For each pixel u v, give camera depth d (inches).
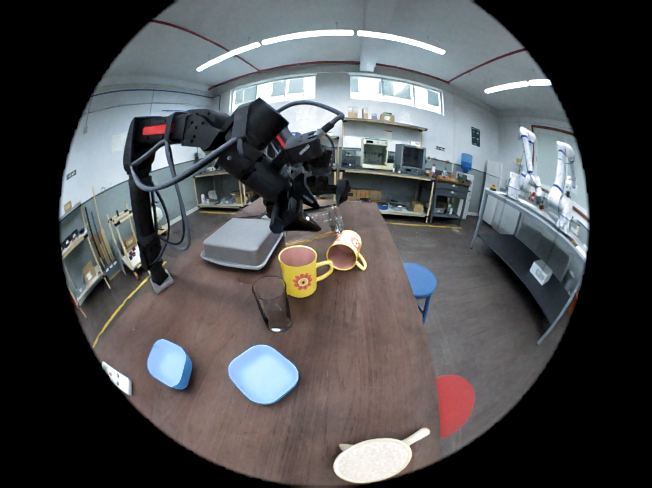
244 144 7.66
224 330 11.03
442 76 74.39
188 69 55.38
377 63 81.73
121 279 35.87
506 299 35.25
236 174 8.77
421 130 104.21
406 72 88.47
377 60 80.42
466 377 17.90
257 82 105.56
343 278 18.45
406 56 65.13
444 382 11.43
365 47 59.58
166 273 14.39
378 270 19.57
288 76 102.48
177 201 101.27
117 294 27.49
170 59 32.93
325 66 96.19
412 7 18.28
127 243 49.40
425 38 38.73
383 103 103.79
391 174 97.09
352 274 19.06
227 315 12.60
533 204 47.55
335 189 17.84
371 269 19.79
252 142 7.83
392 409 5.36
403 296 15.42
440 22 20.39
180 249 11.09
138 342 5.52
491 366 16.13
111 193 38.22
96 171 22.33
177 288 13.99
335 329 12.43
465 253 69.87
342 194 17.86
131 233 57.24
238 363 7.71
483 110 83.18
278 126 7.96
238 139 7.28
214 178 143.88
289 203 9.32
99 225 29.44
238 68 82.65
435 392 5.55
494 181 91.96
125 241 48.15
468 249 73.01
